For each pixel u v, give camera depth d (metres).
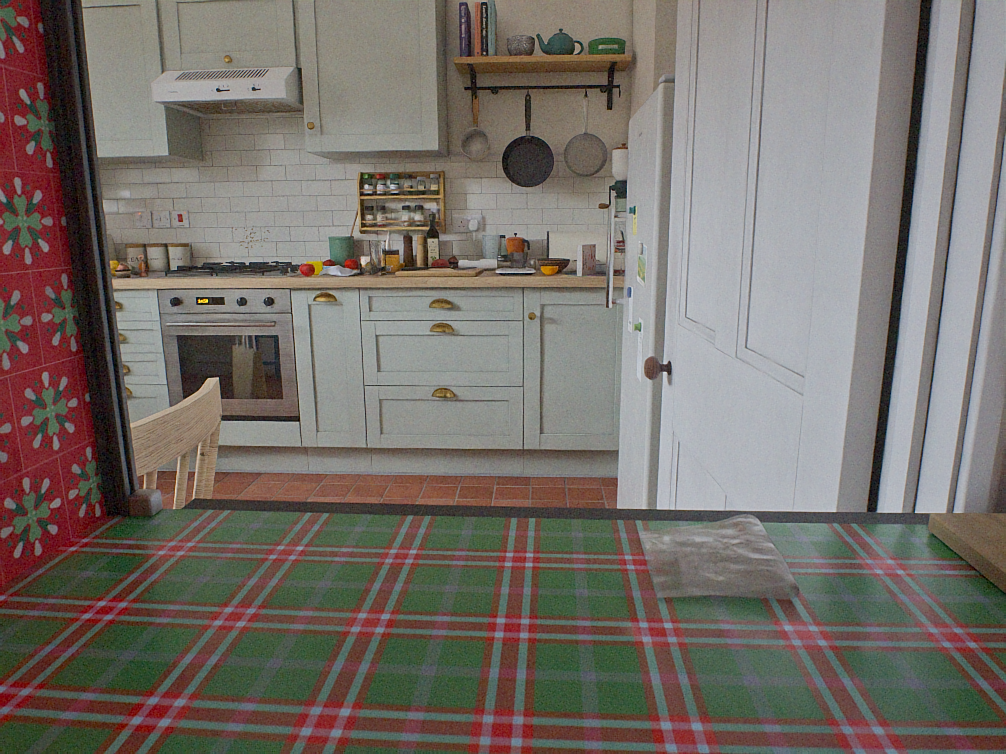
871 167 0.649
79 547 0.500
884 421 0.836
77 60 0.488
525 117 3.174
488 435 3.024
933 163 0.592
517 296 2.876
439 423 3.023
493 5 2.980
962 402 0.571
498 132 3.288
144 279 2.900
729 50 1.090
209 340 3.125
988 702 0.329
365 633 0.395
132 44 2.973
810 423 0.787
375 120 2.996
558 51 3.023
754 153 0.975
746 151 0.989
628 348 2.027
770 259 0.934
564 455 3.087
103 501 0.551
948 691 0.338
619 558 0.483
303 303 2.928
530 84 3.233
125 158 3.156
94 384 0.530
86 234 0.504
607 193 3.317
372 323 2.932
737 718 0.323
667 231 1.574
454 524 0.540
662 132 1.528
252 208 3.417
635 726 0.319
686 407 1.334
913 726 0.315
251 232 3.444
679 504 1.436
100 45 2.980
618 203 3.325
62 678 0.352
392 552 0.494
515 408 2.983
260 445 3.080
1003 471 0.561
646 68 2.742
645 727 0.318
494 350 2.940
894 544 0.498
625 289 2.103
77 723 0.319
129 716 0.325
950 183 0.579
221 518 0.552
